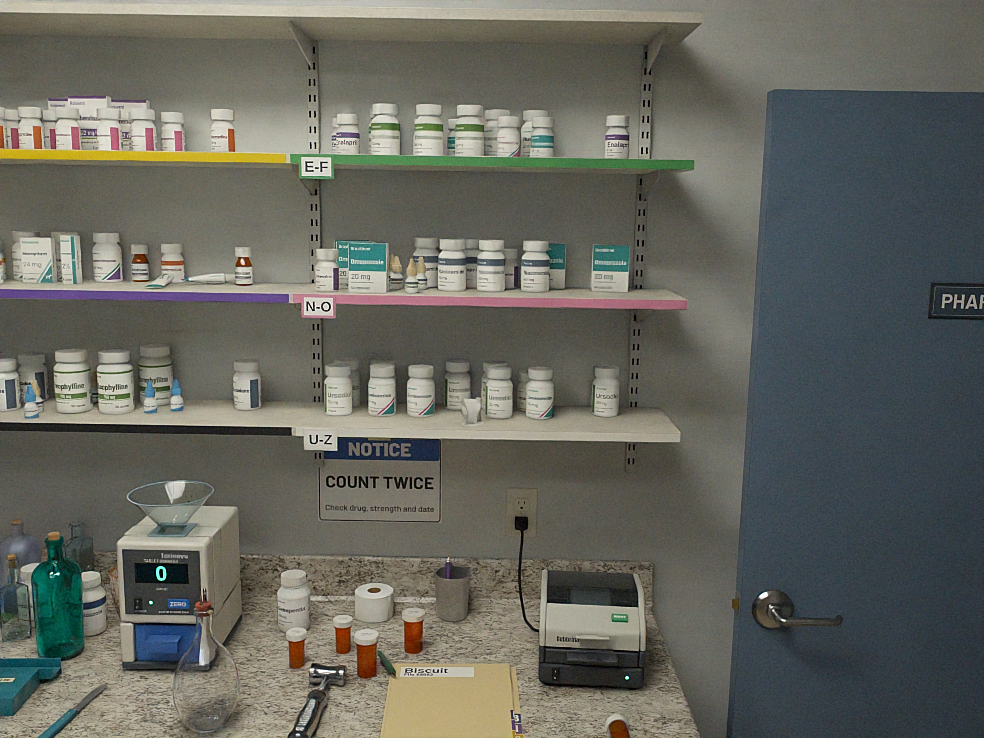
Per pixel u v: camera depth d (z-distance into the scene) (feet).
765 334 5.967
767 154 5.825
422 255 6.223
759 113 6.309
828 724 6.418
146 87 6.314
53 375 6.654
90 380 6.197
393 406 6.194
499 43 6.247
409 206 6.433
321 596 6.827
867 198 5.818
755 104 6.299
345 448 6.722
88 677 5.654
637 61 6.259
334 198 6.428
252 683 5.615
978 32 6.209
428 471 6.746
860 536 6.189
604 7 6.202
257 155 5.573
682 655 6.974
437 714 5.257
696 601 6.901
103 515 6.827
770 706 6.399
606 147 5.739
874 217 5.838
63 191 6.435
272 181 6.412
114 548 6.869
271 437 6.717
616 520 6.801
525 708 5.384
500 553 6.850
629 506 6.782
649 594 6.808
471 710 5.304
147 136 5.763
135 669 5.760
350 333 6.585
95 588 6.182
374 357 6.613
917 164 5.781
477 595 6.820
